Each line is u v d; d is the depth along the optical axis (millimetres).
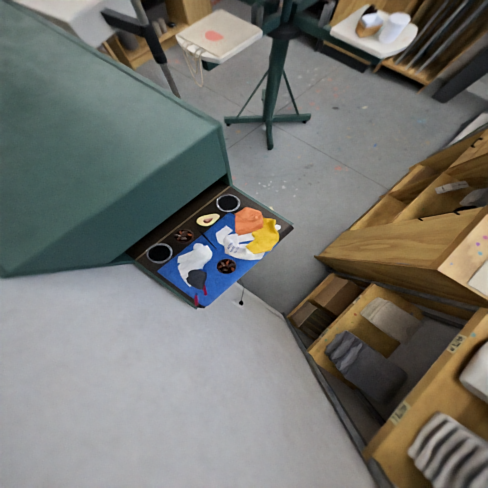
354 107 1696
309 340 1132
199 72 1785
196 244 556
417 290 725
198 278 524
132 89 325
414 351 745
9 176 288
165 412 248
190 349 392
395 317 751
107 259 421
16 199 280
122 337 314
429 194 984
